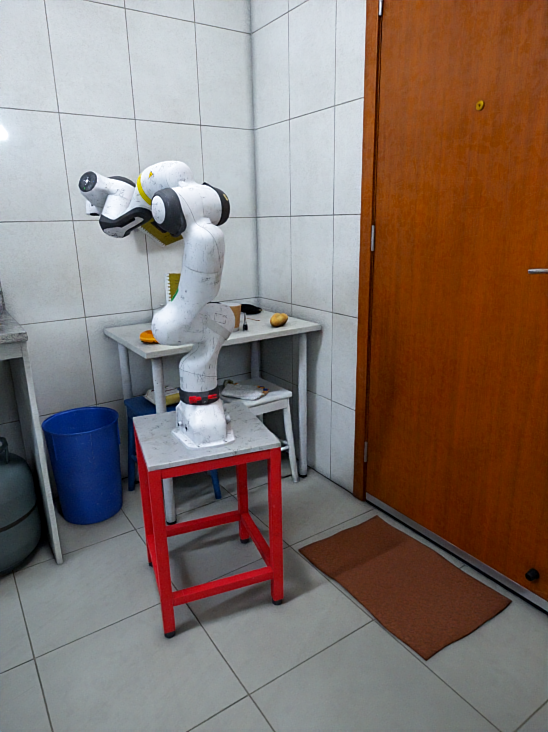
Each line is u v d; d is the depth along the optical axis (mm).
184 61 2172
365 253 1925
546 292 1388
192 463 1388
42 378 2143
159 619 1579
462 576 1727
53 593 1701
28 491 1807
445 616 1557
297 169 2198
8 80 1843
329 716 1260
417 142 1656
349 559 1830
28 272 2022
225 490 2325
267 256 2515
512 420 1543
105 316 2231
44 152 1959
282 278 2439
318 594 1670
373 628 1527
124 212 1495
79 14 1920
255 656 1438
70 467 1992
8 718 1273
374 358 2003
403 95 1669
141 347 1873
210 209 1323
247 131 2406
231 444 1460
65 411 2182
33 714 1282
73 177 2035
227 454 1415
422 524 1941
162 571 1437
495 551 1680
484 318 1562
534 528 1545
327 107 1977
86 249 2124
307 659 1427
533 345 1446
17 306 2027
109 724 1252
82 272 2136
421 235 1707
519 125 1371
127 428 2335
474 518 1728
